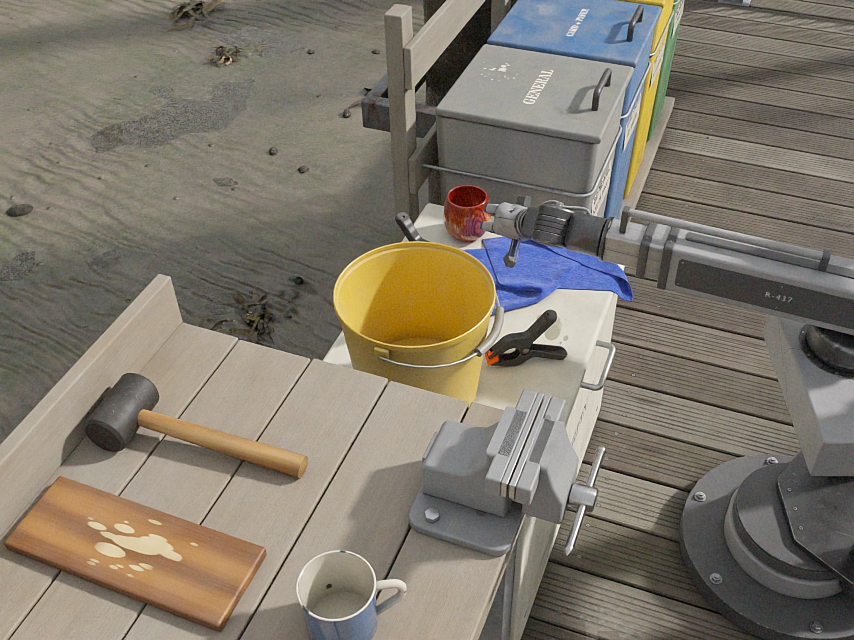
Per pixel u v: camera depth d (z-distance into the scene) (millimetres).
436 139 2275
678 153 3253
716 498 2096
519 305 1864
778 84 3607
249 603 1035
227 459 1192
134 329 1274
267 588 1054
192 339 1360
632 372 2465
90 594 1049
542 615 1945
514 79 2188
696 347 2530
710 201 3033
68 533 1092
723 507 2077
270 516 1123
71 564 1060
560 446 1045
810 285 1516
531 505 1060
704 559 1979
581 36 2350
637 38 2335
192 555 1066
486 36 3471
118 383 1218
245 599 1039
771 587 1915
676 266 1603
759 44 3868
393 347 1442
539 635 1911
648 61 2576
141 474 1176
